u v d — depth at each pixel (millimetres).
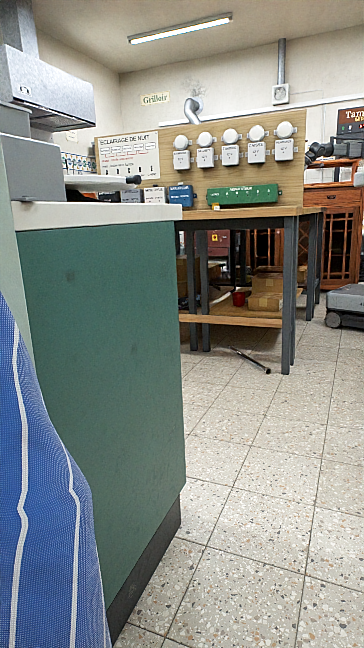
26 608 299
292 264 2062
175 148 2299
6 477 288
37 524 297
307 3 4140
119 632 874
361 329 2944
